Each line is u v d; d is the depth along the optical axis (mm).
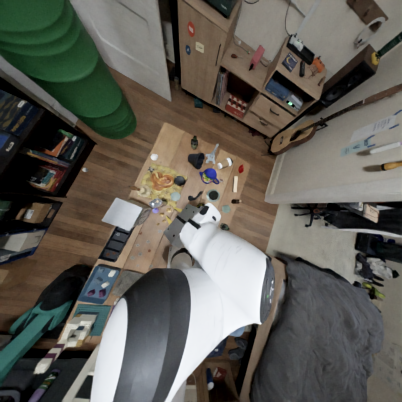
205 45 936
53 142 921
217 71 1077
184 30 895
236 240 147
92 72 719
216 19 801
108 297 544
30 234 942
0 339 897
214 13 799
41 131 941
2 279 851
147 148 1309
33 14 473
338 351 956
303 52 984
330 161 1010
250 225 1584
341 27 872
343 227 1358
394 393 1638
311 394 918
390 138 720
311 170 1150
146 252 594
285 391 913
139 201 599
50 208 1060
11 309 971
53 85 685
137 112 1304
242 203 1573
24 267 949
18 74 756
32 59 566
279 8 883
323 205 1956
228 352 1399
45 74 629
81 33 619
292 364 936
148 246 598
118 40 989
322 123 1095
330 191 906
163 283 100
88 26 965
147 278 108
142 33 885
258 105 1233
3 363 621
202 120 1495
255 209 1618
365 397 1114
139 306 83
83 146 1086
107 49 1086
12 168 872
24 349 690
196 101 1473
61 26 541
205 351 98
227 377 1332
